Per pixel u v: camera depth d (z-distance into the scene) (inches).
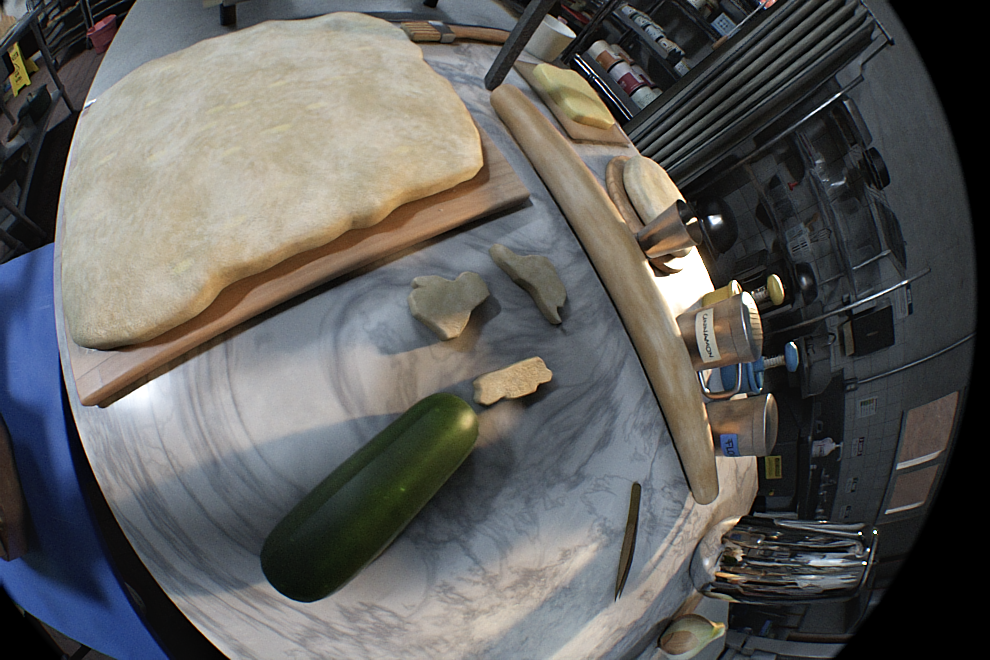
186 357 5.20
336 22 7.87
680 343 8.34
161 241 4.31
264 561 3.49
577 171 9.00
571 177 9.05
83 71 27.17
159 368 4.84
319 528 3.81
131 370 4.10
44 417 3.46
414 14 12.27
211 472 4.66
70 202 3.38
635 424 8.89
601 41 46.37
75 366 3.32
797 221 36.91
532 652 5.04
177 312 4.34
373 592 4.89
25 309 3.81
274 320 6.23
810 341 38.74
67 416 4.27
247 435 5.27
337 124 6.49
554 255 9.61
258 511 4.77
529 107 9.42
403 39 8.72
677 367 8.23
